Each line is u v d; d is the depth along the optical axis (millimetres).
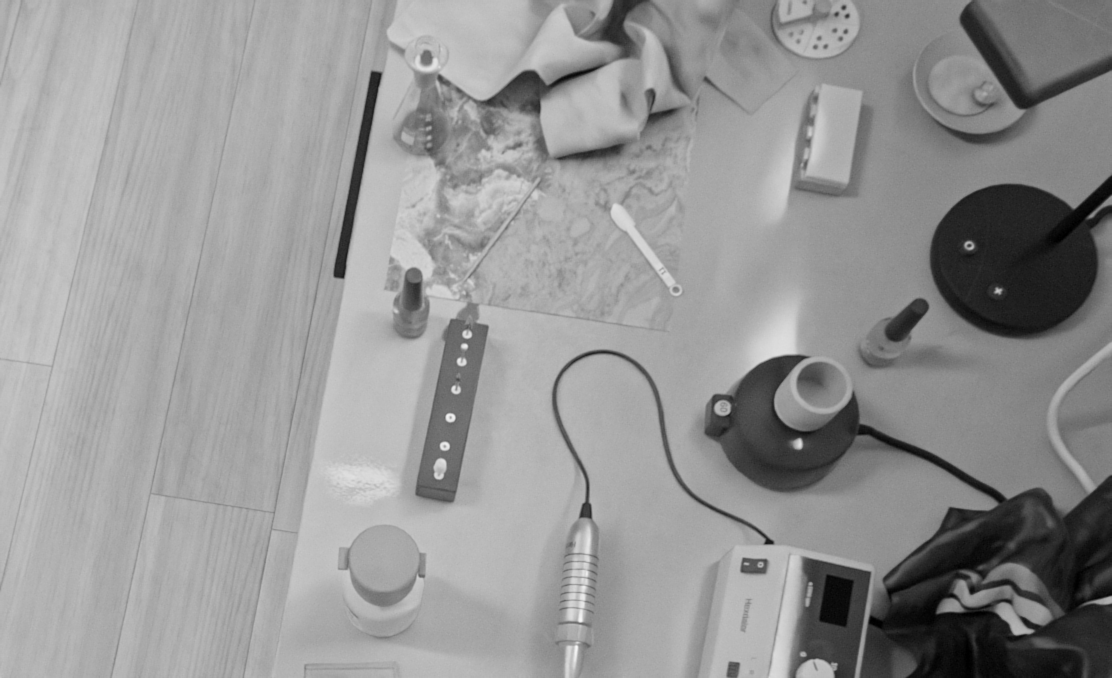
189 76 1777
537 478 858
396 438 865
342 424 868
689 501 853
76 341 1694
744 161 906
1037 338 874
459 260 892
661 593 840
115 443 1663
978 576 797
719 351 875
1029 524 786
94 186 1743
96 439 1665
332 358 879
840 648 770
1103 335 874
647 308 882
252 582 1621
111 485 1651
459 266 891
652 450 861
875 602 837
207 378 1681
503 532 850
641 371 871
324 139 1753
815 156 884
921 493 852
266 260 1716
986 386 867
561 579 843
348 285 890
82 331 1697
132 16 1798
